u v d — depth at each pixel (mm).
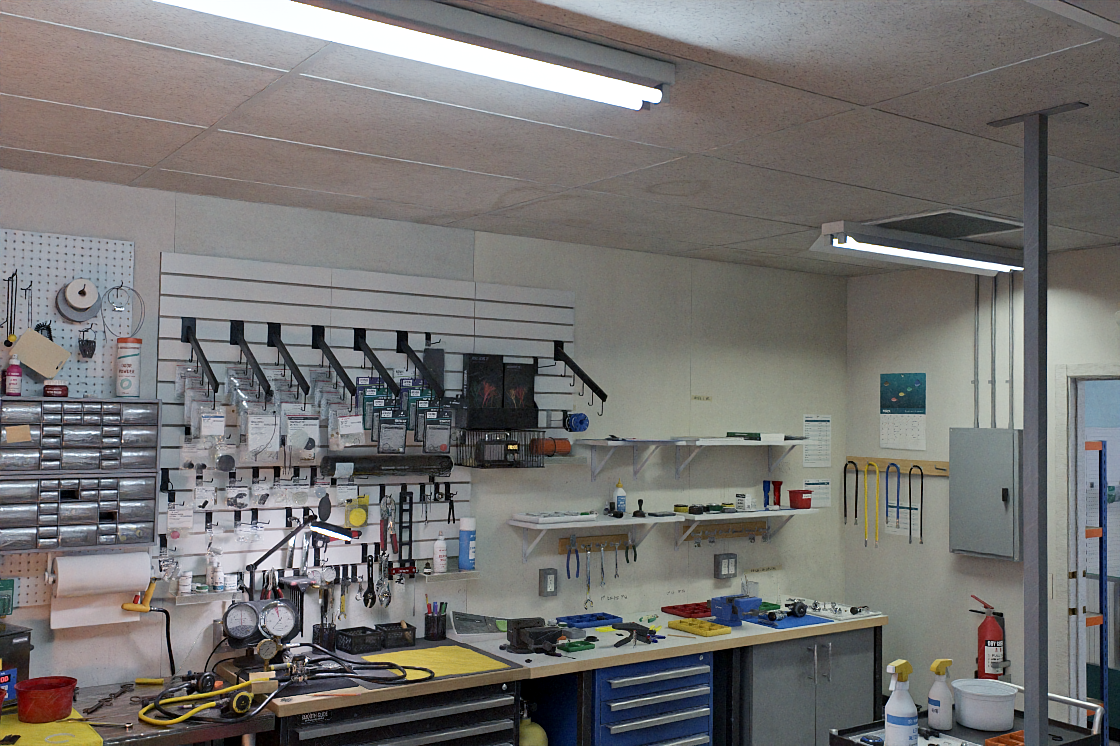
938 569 5272
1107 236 4369
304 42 2209
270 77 2449
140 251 3715
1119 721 6113
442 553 4253
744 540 5329
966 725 3446
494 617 4437
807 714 4693
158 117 2810
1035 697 2564
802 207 3869
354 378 4137
